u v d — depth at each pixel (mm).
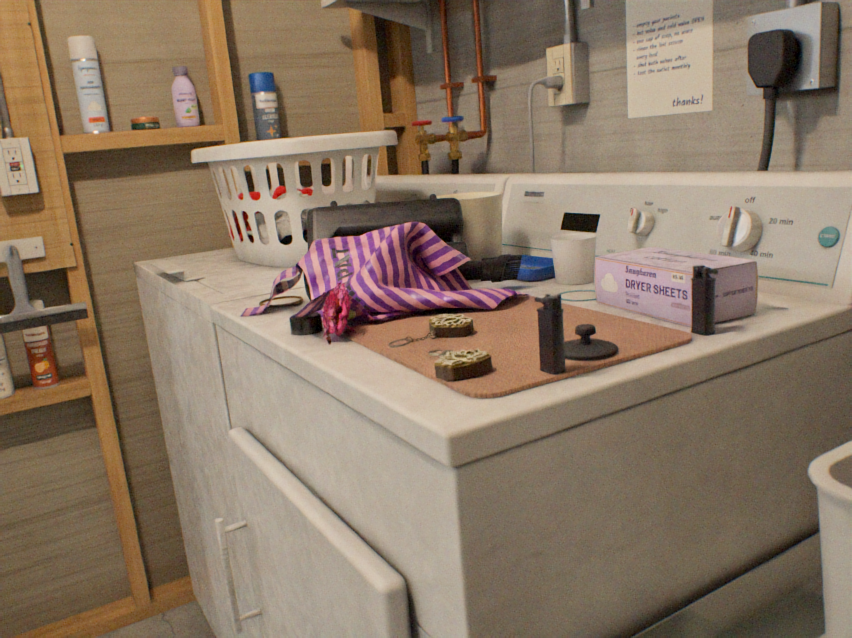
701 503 721
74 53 1603
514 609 614
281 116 1921
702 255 847
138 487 1889
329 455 794
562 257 1025
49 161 1588
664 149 1330
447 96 1834
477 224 1181
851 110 1031
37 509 1773
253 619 1302
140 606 1867
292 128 1941
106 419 1750
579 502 632
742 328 752
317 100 1963
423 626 665
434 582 626
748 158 1187
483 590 593
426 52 1941
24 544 1770
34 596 1802
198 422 1385
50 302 1713
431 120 1985
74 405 1778
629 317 834
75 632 1794
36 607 1808
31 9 1534
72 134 1679
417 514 629
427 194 1596
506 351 729
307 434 846
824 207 840
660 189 1050
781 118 1124
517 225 1316
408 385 667
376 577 673
